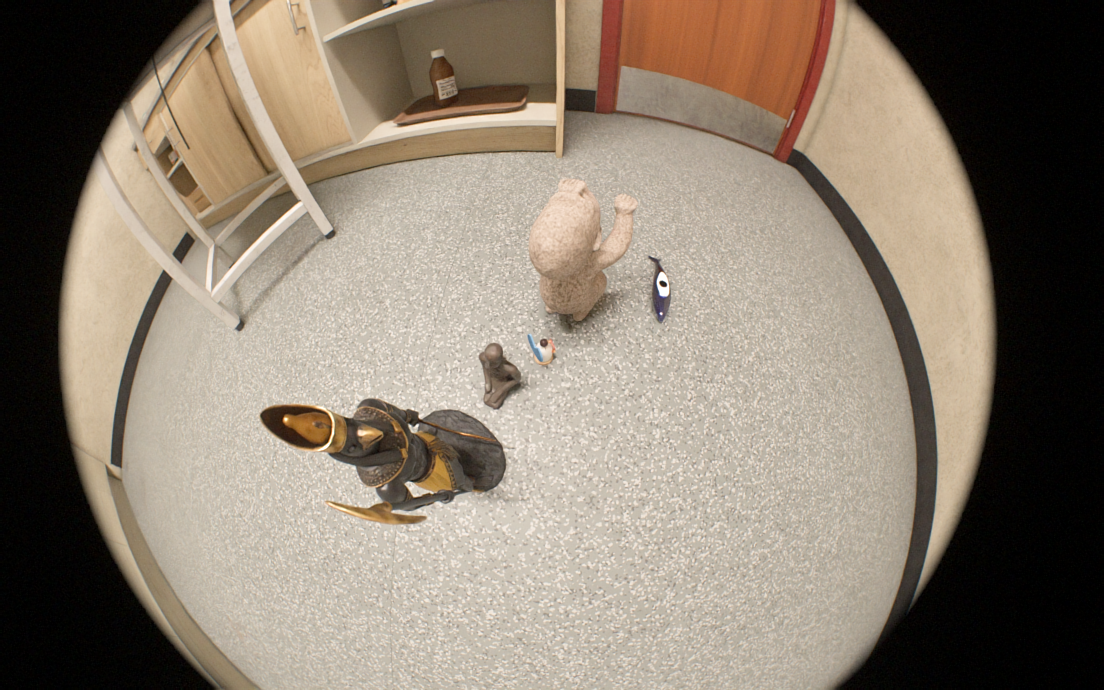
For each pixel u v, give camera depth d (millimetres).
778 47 357
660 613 236
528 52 686
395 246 553
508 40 642
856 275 494
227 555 230
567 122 830
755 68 502
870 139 287
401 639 222
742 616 200
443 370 419
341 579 263
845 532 210
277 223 452
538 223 244
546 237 237
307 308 494
